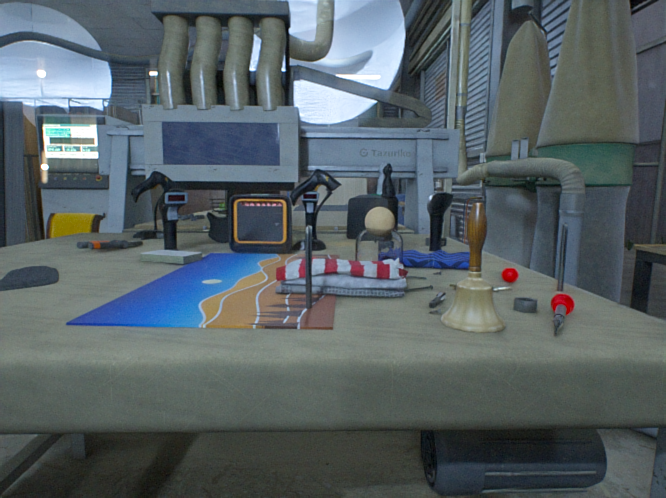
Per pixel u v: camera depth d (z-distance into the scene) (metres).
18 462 1.338
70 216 2.518
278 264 0.977
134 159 2.097
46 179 3.995
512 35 3.584
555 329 0.530
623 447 1.813
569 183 2.042
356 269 0.709
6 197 5.400
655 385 0.474
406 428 0.477
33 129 7.876
